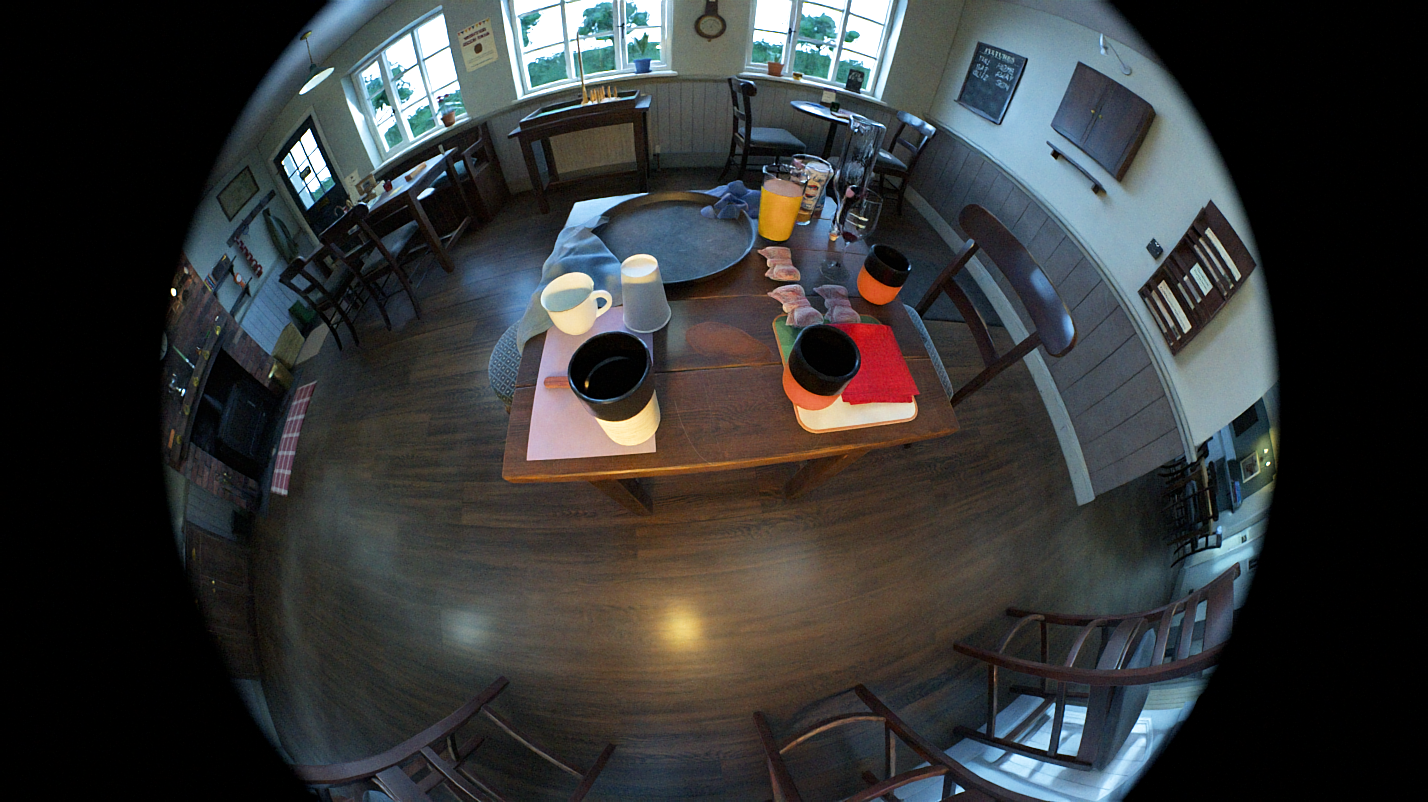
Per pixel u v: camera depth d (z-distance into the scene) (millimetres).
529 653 774
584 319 426
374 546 813
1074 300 1058
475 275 1595
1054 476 1172
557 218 1876
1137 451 669
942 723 650
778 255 547
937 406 440
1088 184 653
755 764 635
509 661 743
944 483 1150
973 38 742
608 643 835
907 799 393
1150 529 901
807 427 407
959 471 1177
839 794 533
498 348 771
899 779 270
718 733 701
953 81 1230
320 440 969
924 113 1703
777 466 1159
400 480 984
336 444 986
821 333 374
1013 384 1445
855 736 677
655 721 711
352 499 880
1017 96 788
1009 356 590
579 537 995
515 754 538
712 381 434
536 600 872
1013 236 531
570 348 447
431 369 1261
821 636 880
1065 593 846
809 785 572
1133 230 469
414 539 881
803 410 418
